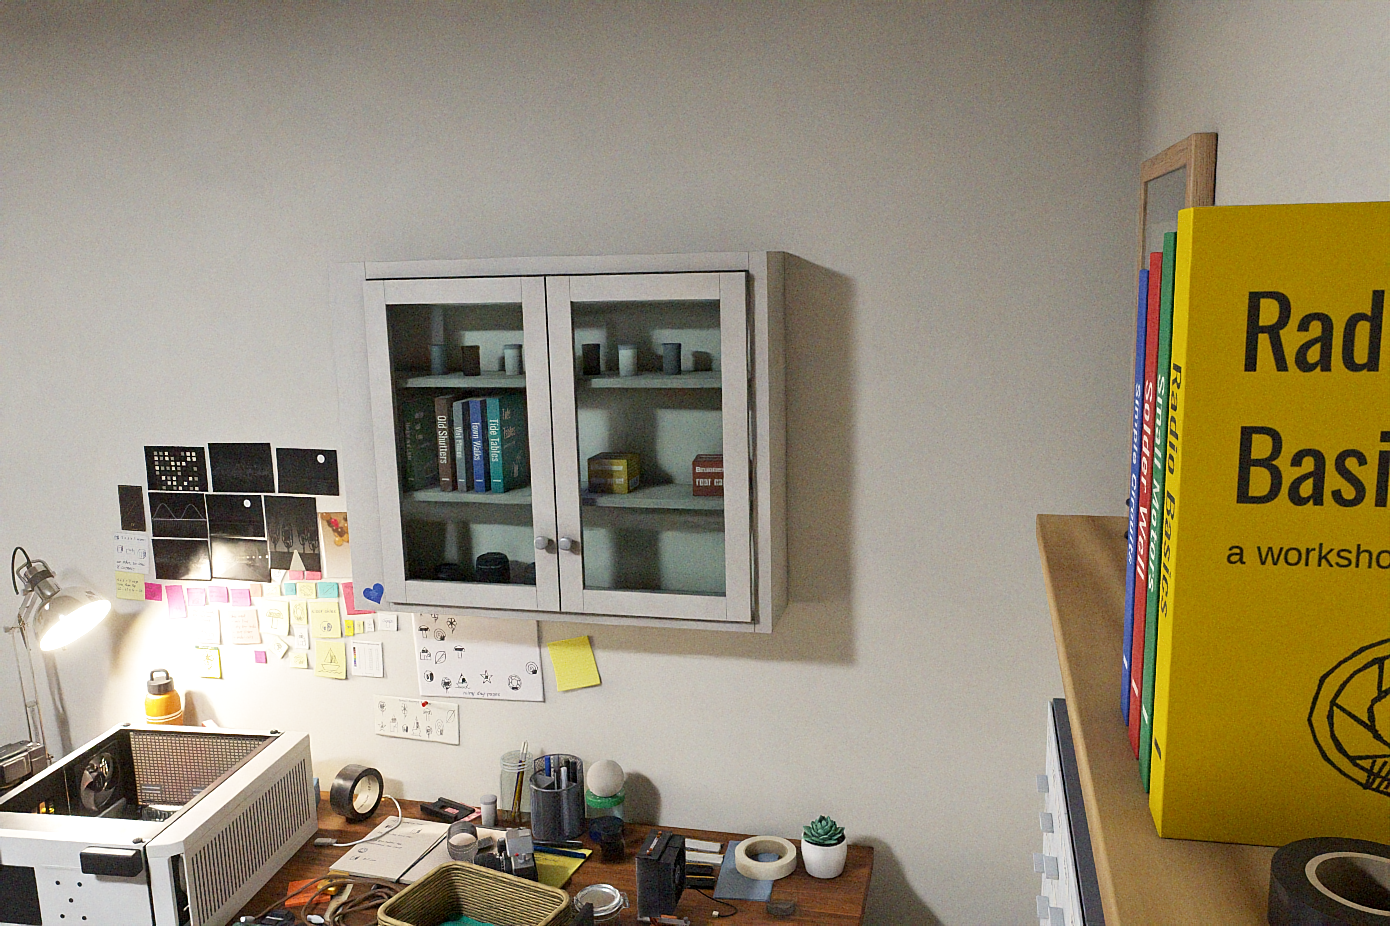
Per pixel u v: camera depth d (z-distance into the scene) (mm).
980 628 2036
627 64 2013
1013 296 1922
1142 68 1794
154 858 1800
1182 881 416
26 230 2383
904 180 1932
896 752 2115
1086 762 517
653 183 2039
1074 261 1889
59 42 2285
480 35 2069
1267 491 416
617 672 2226
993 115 1879
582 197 2075
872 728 2118
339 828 2260
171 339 2342
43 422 2459
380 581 2116
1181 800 443
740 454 1885
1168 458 442
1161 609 452
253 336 2293
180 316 2327
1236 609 425
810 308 2009
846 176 1955
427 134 2127
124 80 2264
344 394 2066
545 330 1930
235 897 1962
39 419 2460
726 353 1860
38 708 2482
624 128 2034
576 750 2279
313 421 2294
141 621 2487
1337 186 787
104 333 2380
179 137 2256
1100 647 665
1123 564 838
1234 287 406
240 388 2322
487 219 2128
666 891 1843
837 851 2020
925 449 2004
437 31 2087
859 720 2122
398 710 2363
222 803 1934
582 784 2208
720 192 2012
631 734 2243
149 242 2315
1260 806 436
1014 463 1970
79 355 2405
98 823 1894
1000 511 1991
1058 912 737
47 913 1848
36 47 2300
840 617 2096
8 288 2420
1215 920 391
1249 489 417
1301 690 425
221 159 2241
